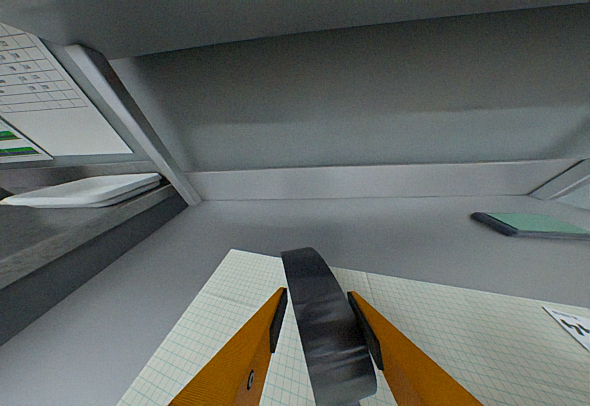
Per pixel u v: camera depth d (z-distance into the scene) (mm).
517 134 203
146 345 92
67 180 307
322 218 221
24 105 206
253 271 142
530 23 131
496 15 129
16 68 173
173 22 110
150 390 74
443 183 240
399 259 144
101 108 207
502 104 179
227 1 96
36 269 125
